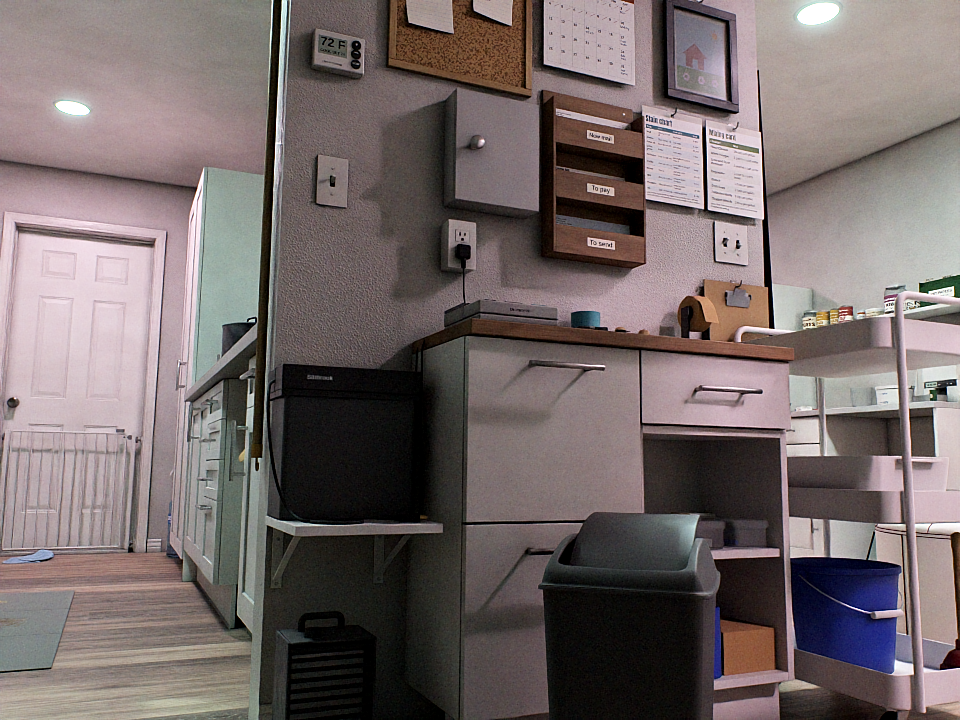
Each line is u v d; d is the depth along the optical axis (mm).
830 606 1932
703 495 2120
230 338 3881
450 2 2002
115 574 4148
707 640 1205
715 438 1971
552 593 1210
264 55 3754
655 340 1732
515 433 1589
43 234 5245
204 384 3143
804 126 4452
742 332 2214
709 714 1249
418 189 1919
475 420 1557
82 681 2114
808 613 1974
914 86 3975
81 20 3476
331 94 1857
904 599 2607
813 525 4365
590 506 1639
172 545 4551
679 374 1767
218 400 3064
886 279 4672
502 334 1585
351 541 1760
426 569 1694
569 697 1187
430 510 1694
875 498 1722
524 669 1540
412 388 1671
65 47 3704
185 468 4068
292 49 1831
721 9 2381
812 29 3474
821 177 5162
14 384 5082
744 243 2308
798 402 5020
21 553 4920
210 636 2685
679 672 1139
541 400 1620
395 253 1877
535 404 1614
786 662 1828
